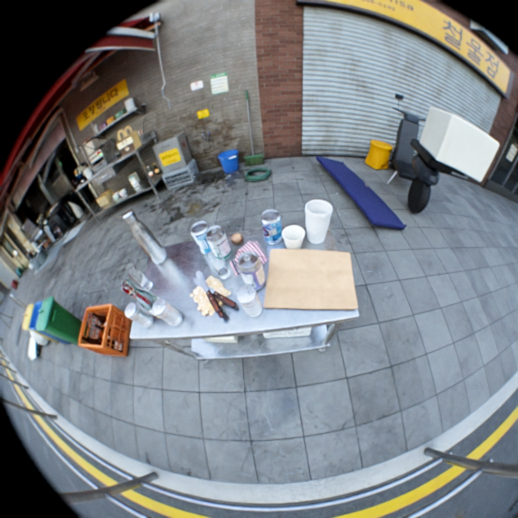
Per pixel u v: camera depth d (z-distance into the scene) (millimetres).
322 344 943
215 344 932
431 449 660
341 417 874
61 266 1507
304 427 849
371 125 2036
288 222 1645
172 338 505
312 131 2134
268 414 886
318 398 936
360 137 2228
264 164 2345
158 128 1532
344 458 742
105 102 687
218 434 802
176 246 685
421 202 1533
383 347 1079
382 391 939
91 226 1960
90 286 1297
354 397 931
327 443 797
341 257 631
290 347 935
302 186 1983
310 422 864
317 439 811
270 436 818
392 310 1208
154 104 1189
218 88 1343
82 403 671
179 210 1829
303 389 963
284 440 808
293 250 628
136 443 658
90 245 1672
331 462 732
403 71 1141
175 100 1280
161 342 614
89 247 1651
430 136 923
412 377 967
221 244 571
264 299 551
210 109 1582
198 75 1083
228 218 1695
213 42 701
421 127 1947
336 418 873
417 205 1597
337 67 1251
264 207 1770
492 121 1288
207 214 1747
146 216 1840
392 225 1528
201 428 809
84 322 828
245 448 771
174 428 782
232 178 2145
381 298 1256
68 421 492
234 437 802
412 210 1736
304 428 846
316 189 1951
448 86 1104
